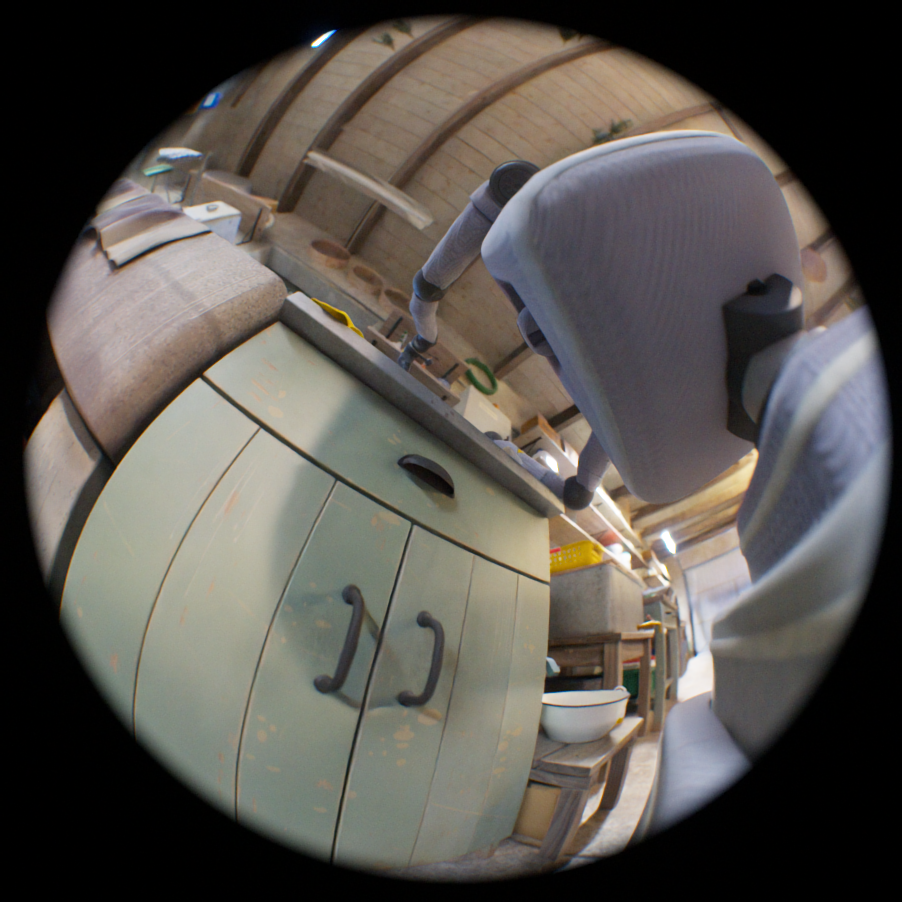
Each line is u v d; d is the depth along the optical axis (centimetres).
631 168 6.5
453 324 209.1
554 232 11.0
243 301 22.7
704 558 371.8
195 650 8.8
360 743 12.6
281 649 14.5
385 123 78.7
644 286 10.9
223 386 20.7
